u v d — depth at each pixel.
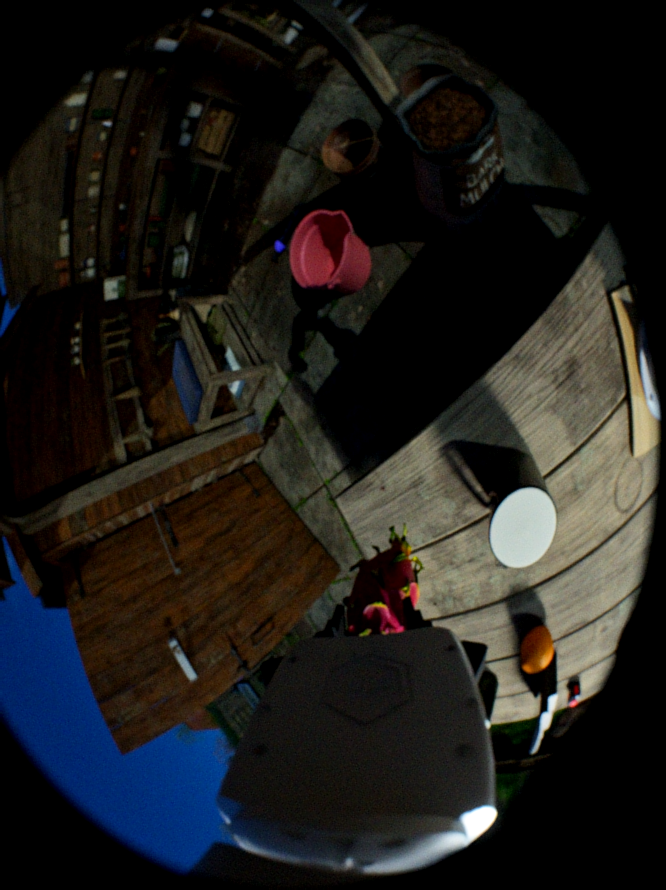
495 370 0.195
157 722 0.605
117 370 1.475
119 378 1.462
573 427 0.118
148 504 1.271
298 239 0.878
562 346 0.113
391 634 0.095
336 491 1.493
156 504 1.396
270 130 0.959
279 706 0.063
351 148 0.540
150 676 0.765
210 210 1.728
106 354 1.436
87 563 0.985
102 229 1.285
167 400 1.640
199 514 1.577
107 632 0.799
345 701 0.060
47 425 0.967
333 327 1.195
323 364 1.315
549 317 0.118
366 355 1.099
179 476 1.454
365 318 1.043
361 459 1.287
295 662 0.091
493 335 0.618
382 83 0.209
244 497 1.811
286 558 1.561
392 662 0.075
